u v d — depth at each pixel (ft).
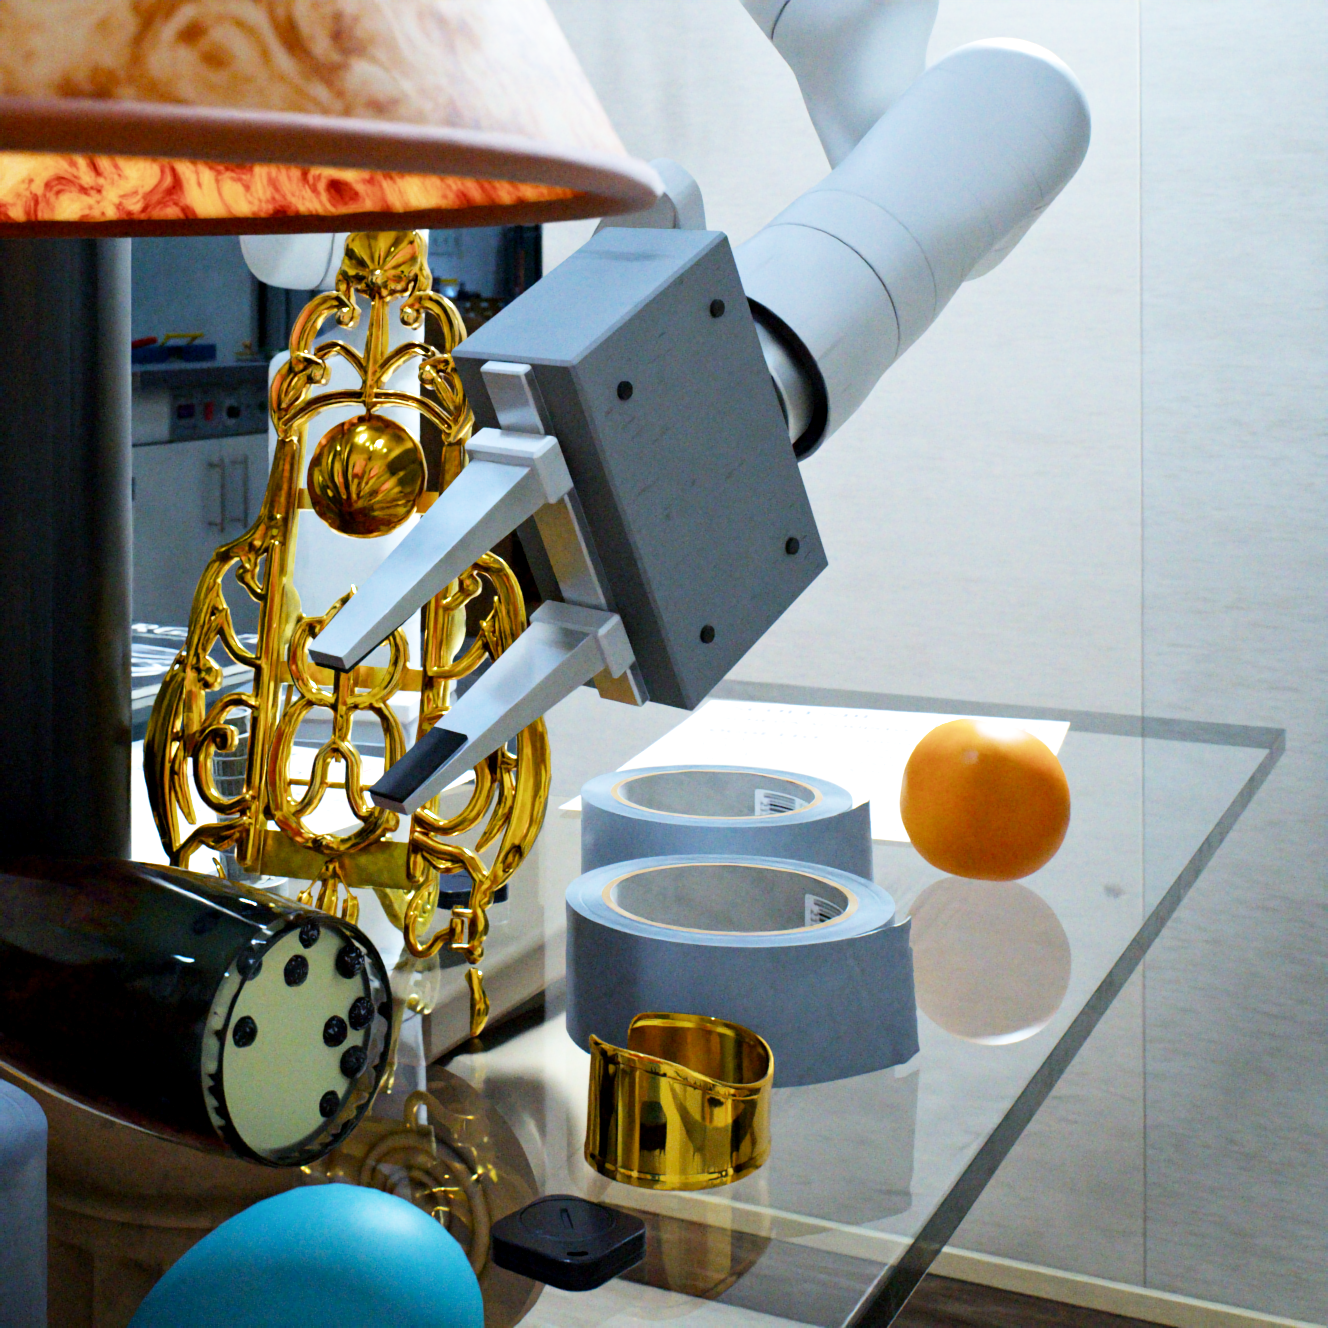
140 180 1.606
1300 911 6.220
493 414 2.300
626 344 2.231
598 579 2.304
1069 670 6.537
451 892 2.839
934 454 6.737
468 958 2.373
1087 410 6.513
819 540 2.487
